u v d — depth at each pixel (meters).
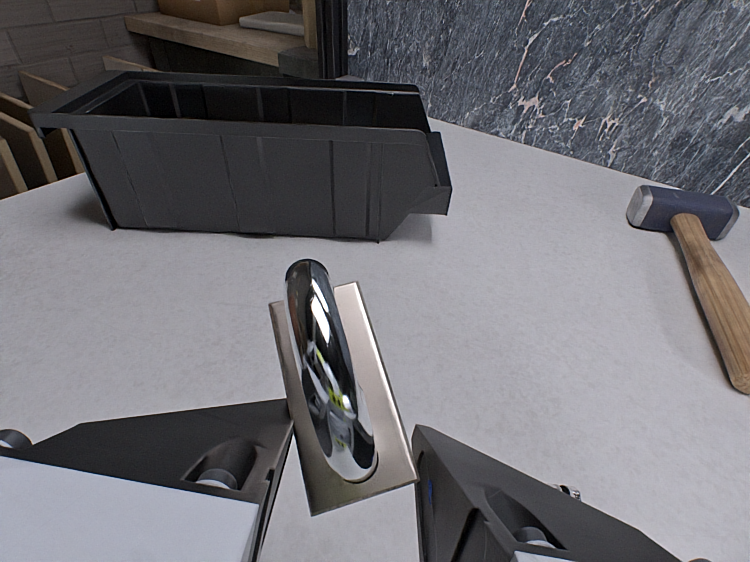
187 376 0.304
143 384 0.297
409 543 0.227
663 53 0.499
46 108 0.367
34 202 0.476
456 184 0.544
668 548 0.229
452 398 0.297
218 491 0.054
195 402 0.288
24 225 0.441
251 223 0.425
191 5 1.120
